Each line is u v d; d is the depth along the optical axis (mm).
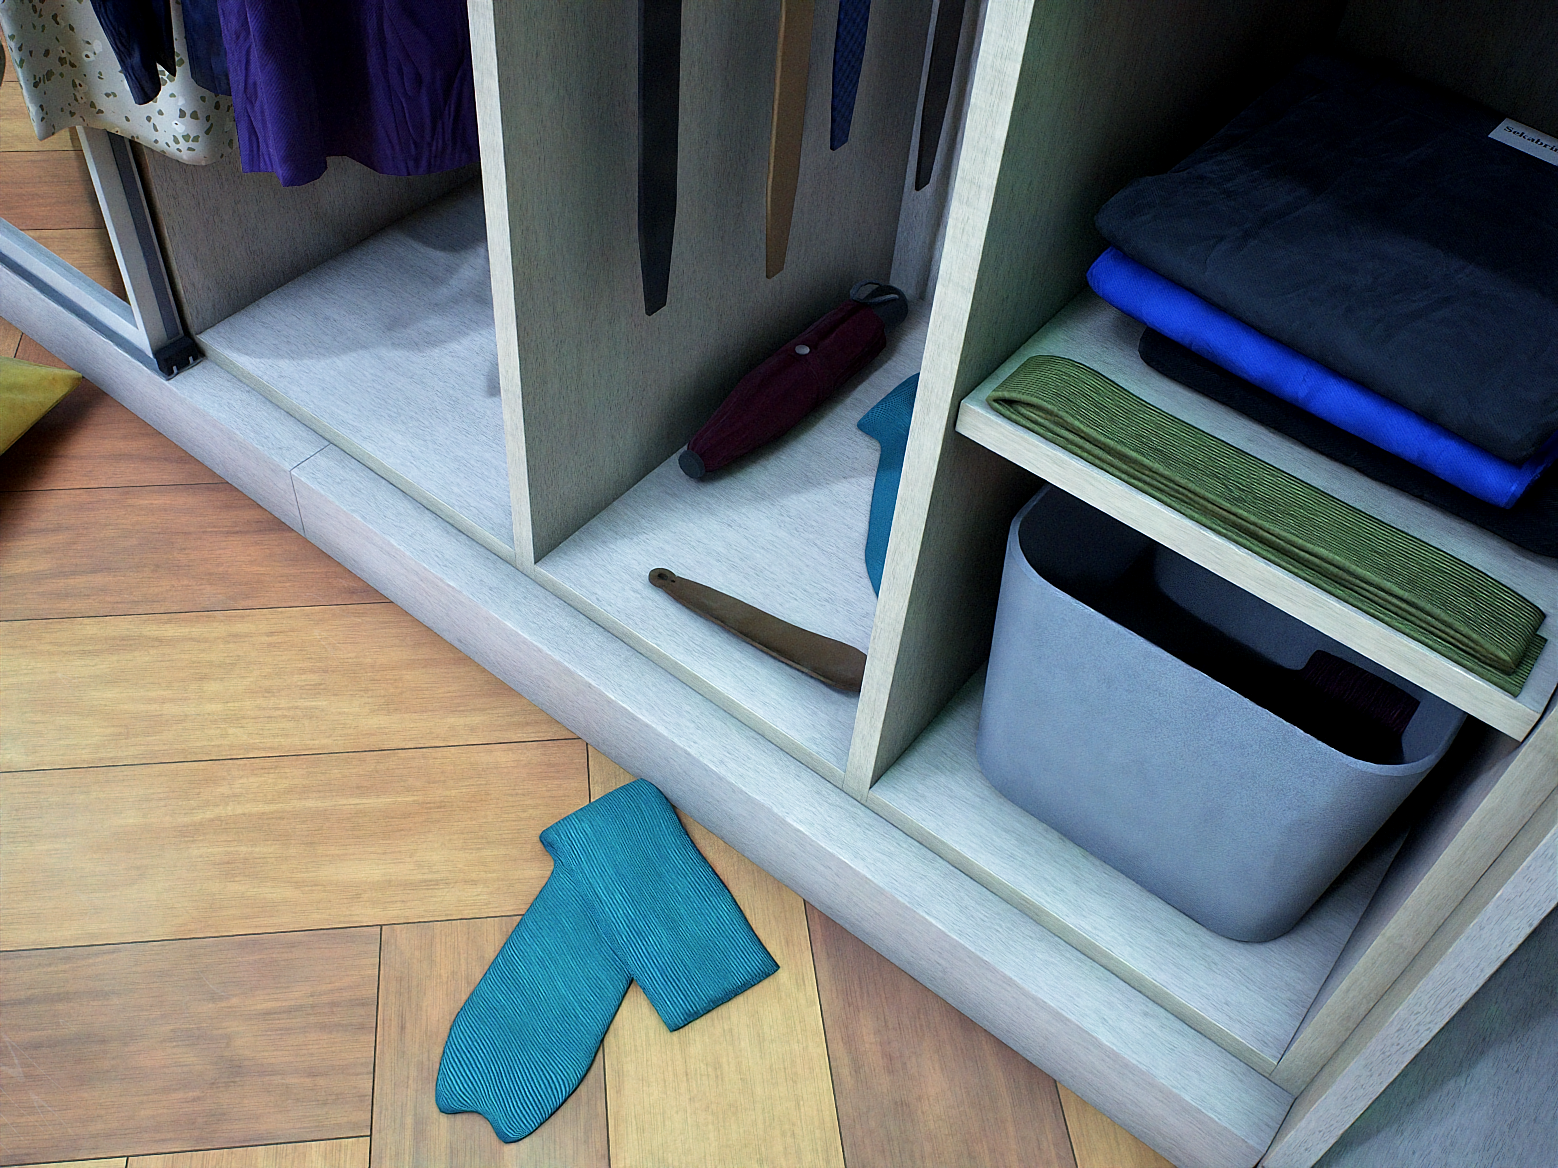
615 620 977
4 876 922
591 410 964
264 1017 873
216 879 931
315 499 1072
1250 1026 811
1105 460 644
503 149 765
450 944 912
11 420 1126
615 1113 848
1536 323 622
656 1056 873
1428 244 656
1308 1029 762
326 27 777
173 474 1164
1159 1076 807
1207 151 699
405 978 895
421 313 1174
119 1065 847
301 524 1116
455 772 996
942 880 880
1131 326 718
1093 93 615
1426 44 857
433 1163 822
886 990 910
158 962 891
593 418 971
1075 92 599
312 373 1119
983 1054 886
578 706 994
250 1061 854
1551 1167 776
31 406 1143
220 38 822
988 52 548
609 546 1020
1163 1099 814
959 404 677
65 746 989
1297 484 624
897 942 902
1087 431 638
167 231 1068
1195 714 735
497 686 1046
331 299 1179
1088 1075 850
